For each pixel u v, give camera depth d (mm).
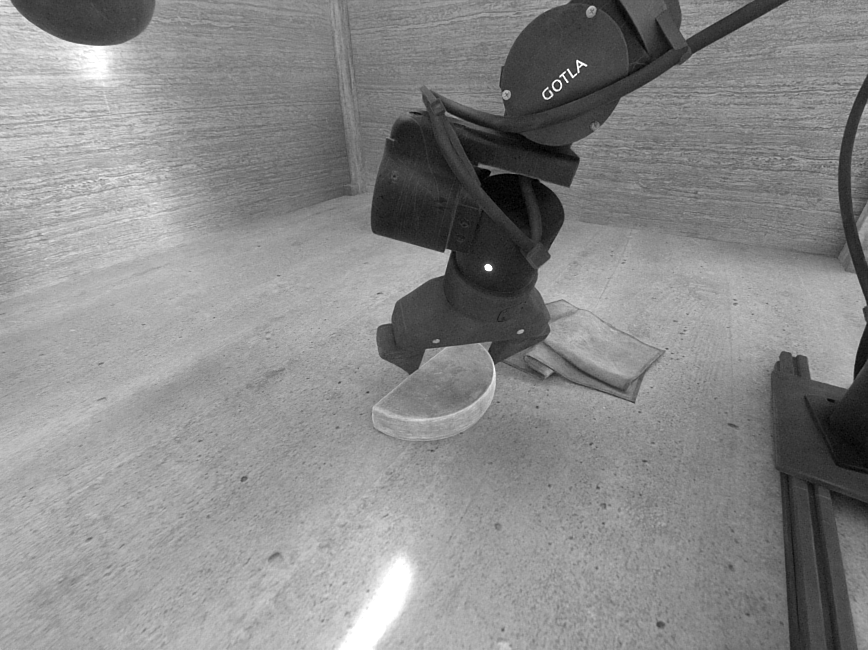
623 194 769
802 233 647
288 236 821
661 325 485
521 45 179
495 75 805
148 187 722
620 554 255
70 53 595
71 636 227
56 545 273
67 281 661
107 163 665
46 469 329
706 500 285
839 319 483
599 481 302
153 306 573
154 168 722
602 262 653
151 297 599
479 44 797
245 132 838
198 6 710
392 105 968
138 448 345
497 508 286
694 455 319
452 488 301
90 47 611
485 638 220
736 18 162
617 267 634
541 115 184
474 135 211
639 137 714
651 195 743
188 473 321
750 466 309
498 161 215
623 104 706
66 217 641
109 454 341
